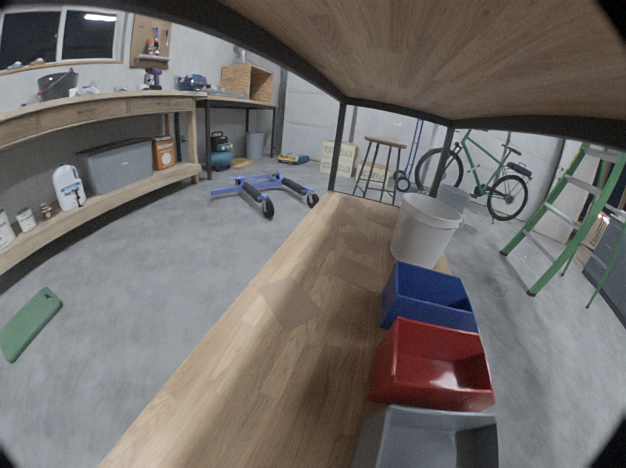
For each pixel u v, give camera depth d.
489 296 0.850
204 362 0.349
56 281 0.579
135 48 1.042
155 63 1.313
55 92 0.517
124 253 0.885
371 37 0.257
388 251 0.788
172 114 1.808
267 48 0.300
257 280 0.588
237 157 3.122
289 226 1.328
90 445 0.168
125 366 0.425
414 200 0.779
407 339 0.378
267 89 2.657
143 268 0.824
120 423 0.271
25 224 0.508
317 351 0.410
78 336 0.430
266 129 3.376
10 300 0.343
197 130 2.245
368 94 0.853
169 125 1.697
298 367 0.373
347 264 0.694
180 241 1.056
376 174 2.414
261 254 1.047
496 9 0.074
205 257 0.970
